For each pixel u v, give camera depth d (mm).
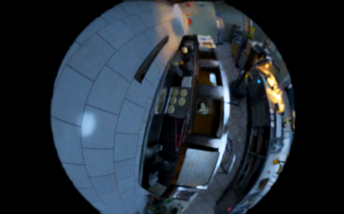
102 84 195
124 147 354
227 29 1058
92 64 107
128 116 382
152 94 570
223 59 1771
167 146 680
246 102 1239
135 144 449
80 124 108
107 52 146
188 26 1434
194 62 830
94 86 159
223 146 599
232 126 1290
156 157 653
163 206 483
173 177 538
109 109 258
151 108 589
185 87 731
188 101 731
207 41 1102
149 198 573
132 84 368
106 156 222
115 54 193
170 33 549
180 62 874
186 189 559
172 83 834
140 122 487
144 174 511
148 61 400
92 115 171
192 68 775
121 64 254
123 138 351
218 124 777
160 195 357
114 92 270
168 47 616
